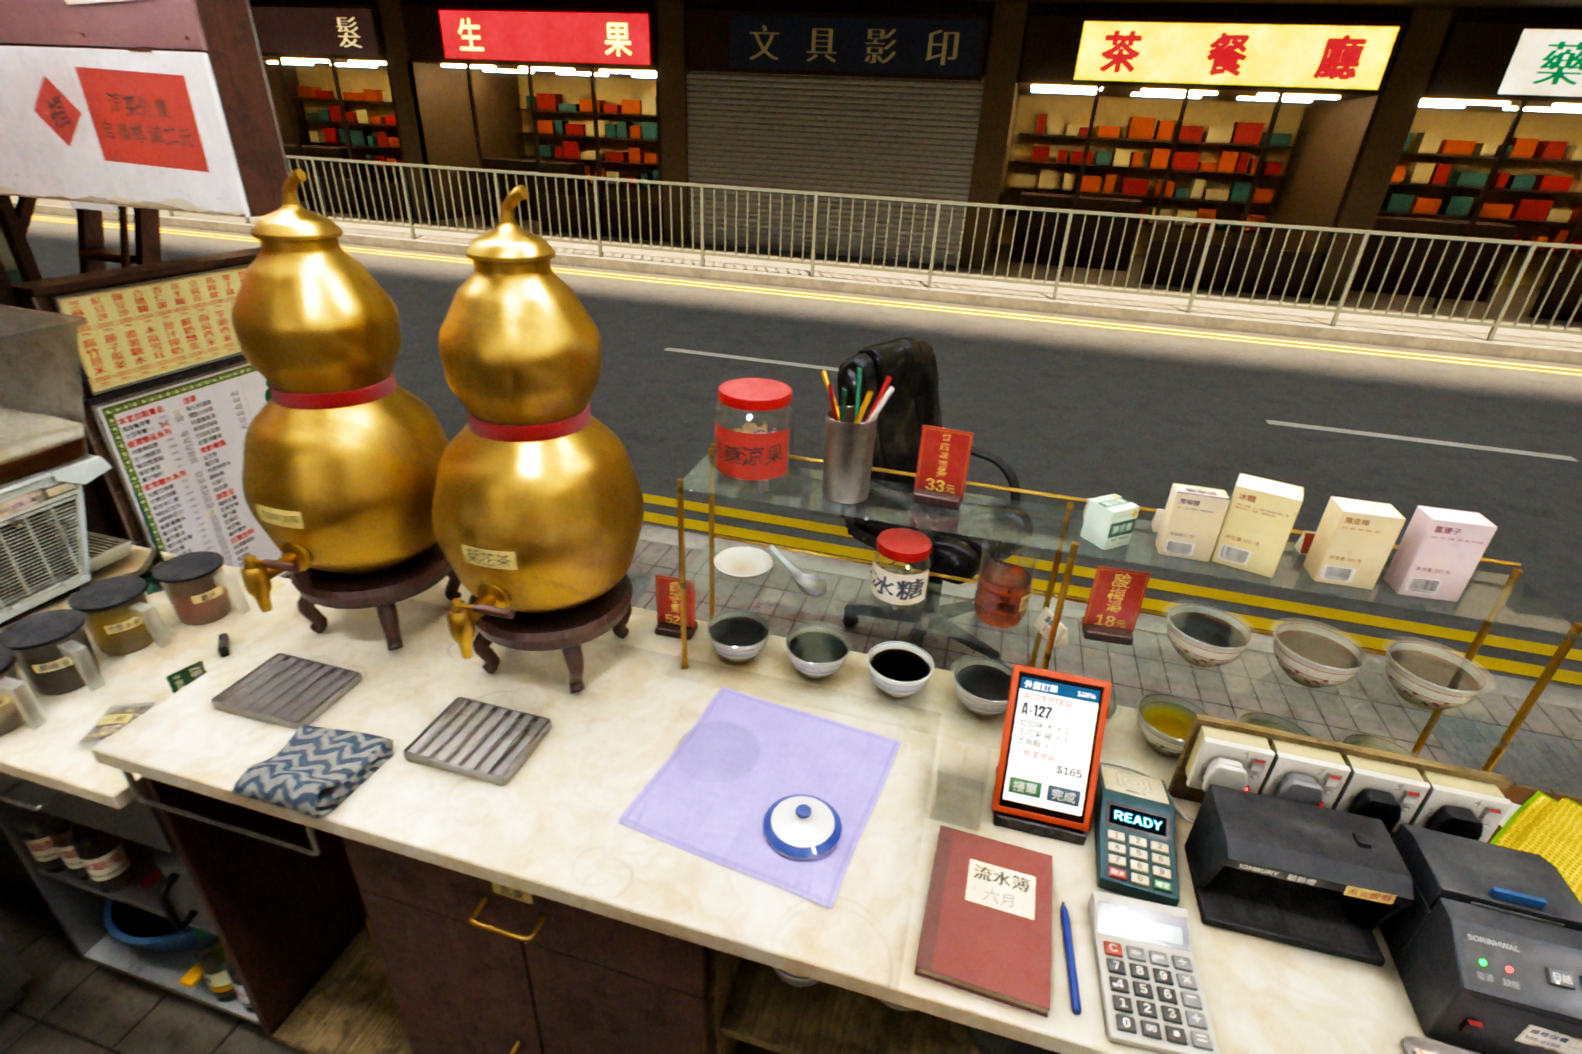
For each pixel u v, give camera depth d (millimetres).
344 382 1158
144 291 2057
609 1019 1108
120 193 1489
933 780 1142
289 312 1082
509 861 988
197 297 2195
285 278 1082
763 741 1196
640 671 1335
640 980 1041
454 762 1111
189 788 1097
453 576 1456
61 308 1882
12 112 1474
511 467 1071
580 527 1106
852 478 1139
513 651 1369
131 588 1457
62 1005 1658
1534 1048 805
